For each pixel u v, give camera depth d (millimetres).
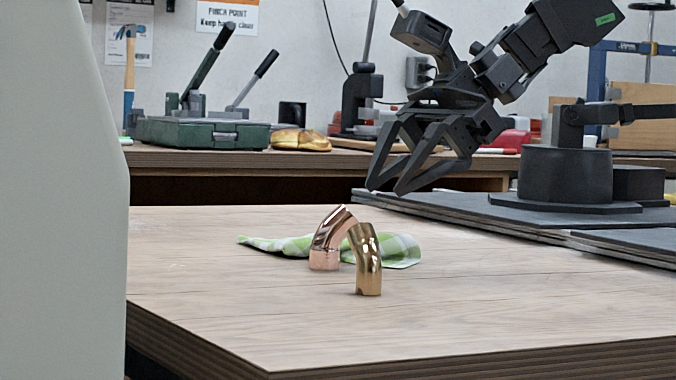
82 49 610
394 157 2909
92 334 627
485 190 3177
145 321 894
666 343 886
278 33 3542
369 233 1004
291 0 3553
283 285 1028
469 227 1554
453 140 1119
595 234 1303
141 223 1426
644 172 1684
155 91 3363
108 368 633
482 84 1171
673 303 1031
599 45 3310
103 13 3265
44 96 601
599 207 1540
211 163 2663
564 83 4119
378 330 854
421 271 1148
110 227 626
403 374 767
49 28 599
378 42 3721
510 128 3468
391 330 856
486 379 802
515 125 3483
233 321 861
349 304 952
